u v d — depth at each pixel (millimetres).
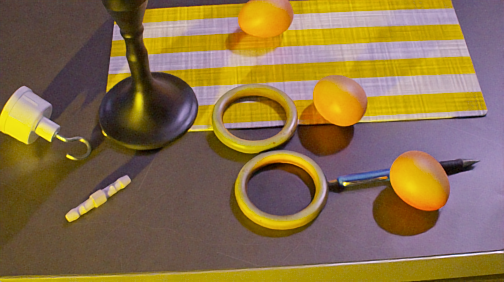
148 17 784
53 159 674
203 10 787
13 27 789
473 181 642
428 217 621
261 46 750
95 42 768
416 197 601
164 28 772
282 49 746
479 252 599
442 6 780
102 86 728
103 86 728
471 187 638
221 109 686
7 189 655
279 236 616
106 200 641
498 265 616
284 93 695
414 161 602
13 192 653
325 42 751
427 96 701
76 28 783
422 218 621
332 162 661
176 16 783
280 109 697
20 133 657
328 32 760
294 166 659
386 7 781
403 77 717
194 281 610
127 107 676
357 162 660
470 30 760
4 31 786
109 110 693
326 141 675
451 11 775
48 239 621
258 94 703
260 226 622
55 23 790
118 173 662
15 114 651
